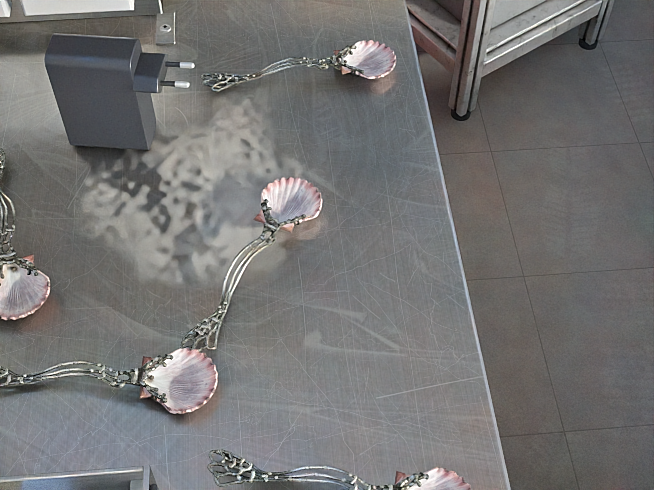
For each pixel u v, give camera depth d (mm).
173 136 663
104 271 591
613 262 1647
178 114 676
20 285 581
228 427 527
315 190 621
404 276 591
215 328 564
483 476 510
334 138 663
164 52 717
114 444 520
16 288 581
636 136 1833
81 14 735
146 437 523
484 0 1608
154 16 742
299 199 623
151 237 608
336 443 522
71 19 738
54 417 530
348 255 601
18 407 533
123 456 516
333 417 531
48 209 622
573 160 1793
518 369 1515
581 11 1849
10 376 537
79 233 610
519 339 1549
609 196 1739
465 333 566
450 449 520
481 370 551
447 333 566
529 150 1808
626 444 1436
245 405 535
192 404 528
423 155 654
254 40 726
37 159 649
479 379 547
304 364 552
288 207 621
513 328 1562
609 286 1615
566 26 1850
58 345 558
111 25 735
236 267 594
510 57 1798
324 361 553
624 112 1873
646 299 1599
